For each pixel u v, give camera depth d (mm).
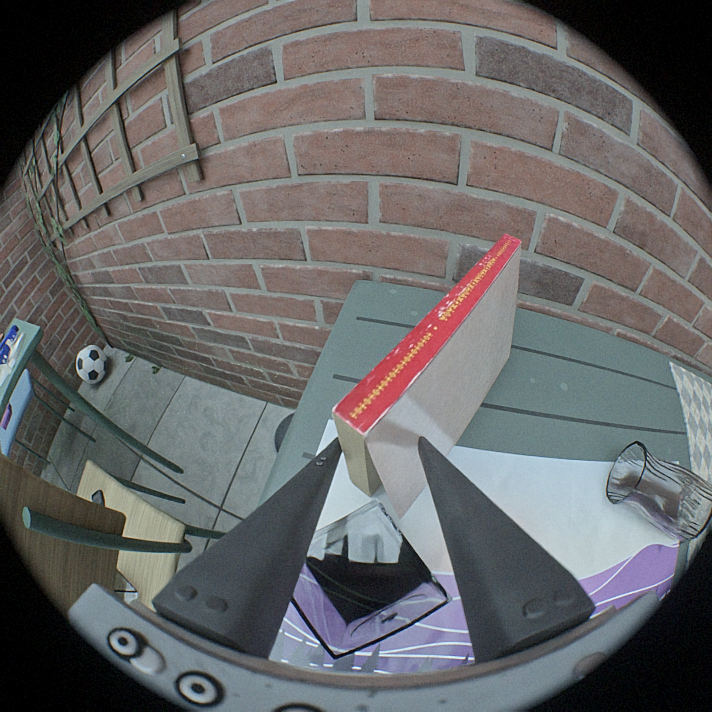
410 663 108
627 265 239
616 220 207
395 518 198
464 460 224
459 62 144
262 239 416
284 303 532
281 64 179
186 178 334
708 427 147
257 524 62
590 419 229
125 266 574
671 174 93
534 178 227
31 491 65
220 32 116
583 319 346
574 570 133
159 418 931
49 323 775
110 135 237
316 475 100
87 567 97
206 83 192
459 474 94
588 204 215
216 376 941
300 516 71
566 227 253
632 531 131
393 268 403
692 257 144
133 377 1073
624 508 153
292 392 843
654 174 116
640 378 248
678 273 183
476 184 264
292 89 210
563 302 341
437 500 90
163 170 300
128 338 1000
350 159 282
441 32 114
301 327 574
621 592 87
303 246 413
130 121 221
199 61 156
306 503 79
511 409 251
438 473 99
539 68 108
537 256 307
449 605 143
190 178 321
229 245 441
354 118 237
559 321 326
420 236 349
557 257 291
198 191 356
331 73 189
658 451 176
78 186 337
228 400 978
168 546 238
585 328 316
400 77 180
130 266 568
